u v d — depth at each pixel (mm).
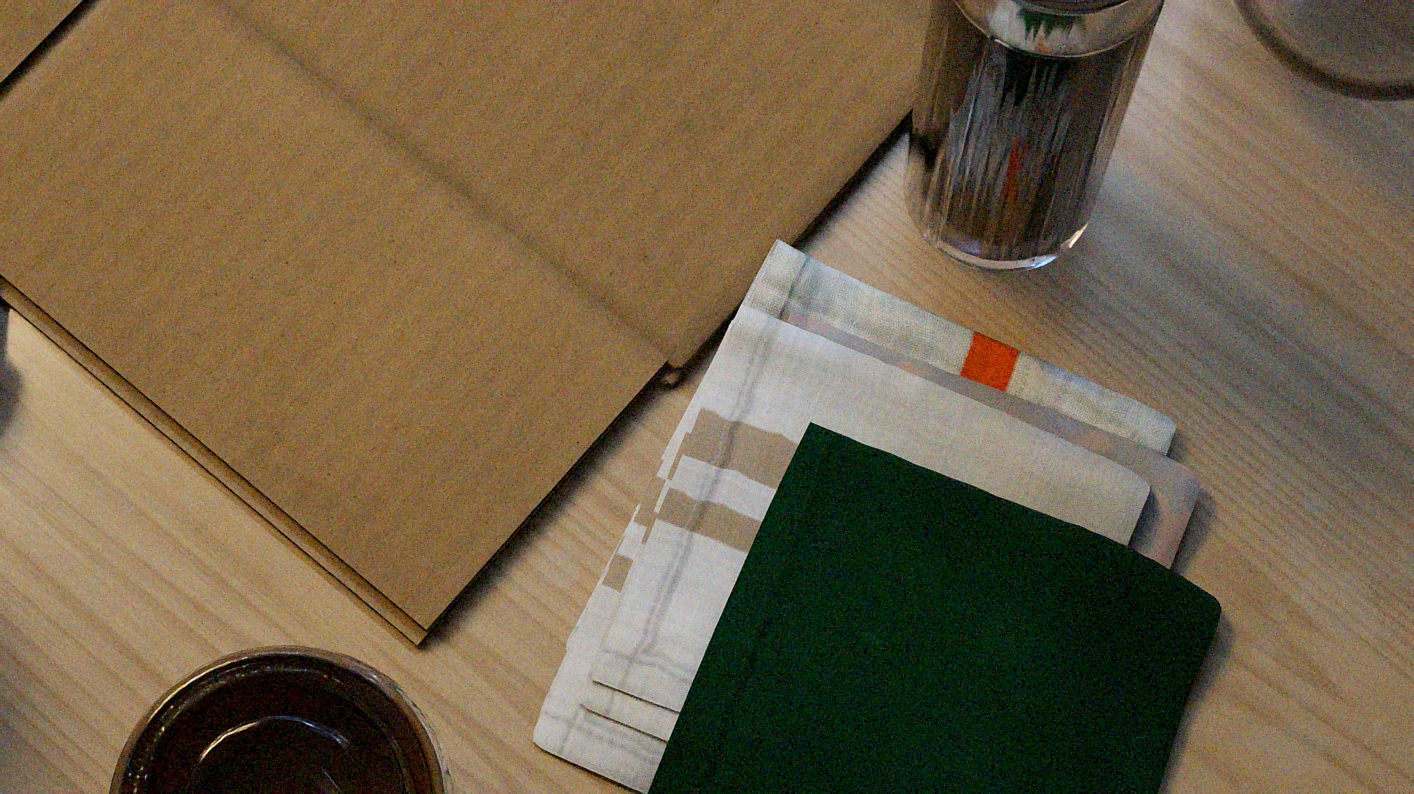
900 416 724
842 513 714
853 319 740
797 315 738
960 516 712
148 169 752
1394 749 714
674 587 714
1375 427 738
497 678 720
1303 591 725
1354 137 761
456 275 743
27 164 753
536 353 737
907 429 724
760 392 728
